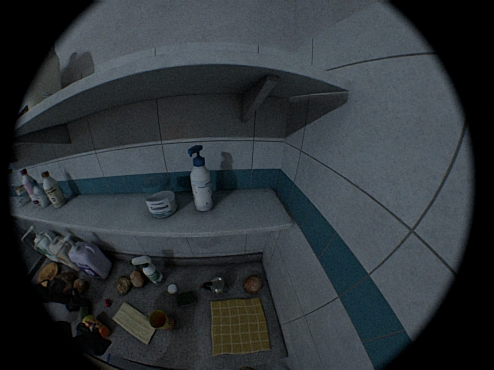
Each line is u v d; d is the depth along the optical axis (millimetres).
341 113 192
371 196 150
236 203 426
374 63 102
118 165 382
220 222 350
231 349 332
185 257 675
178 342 331
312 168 300
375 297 111
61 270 382
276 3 209
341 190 212
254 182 501
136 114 320
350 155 187
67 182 352
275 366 393
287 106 381
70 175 343
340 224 212
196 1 186
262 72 141
